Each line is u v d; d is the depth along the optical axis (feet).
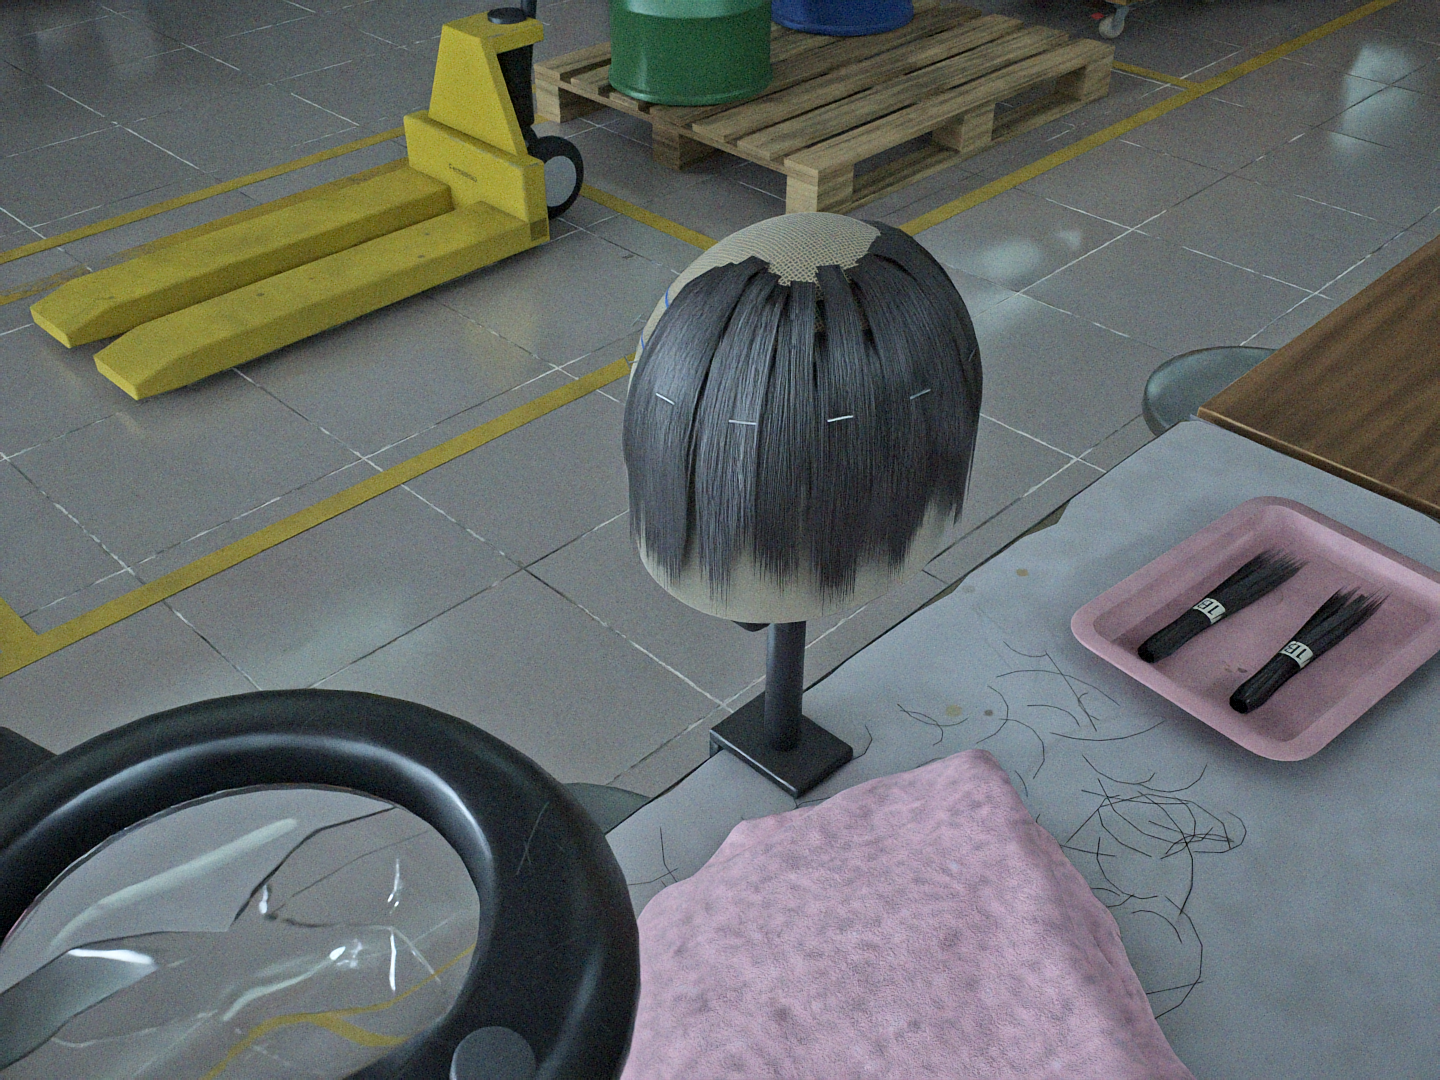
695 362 2.095
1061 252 10.077
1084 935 2.246
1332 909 2.516
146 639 6.777
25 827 0.943
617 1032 0.877
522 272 9.811
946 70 11.781
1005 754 2.814
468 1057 0.792
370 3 14.563
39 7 14.429
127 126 11.901
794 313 2.066
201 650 6.716
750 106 11.123
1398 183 11.045
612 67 11.425
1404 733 2.863
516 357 8.891
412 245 9.501
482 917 0.899
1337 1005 2.361
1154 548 3.343
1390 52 13.456
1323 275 9.806
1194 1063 2.275
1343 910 2.515
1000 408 8.432
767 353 2.062
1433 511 3.494
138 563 7.243
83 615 6.909
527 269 9.847
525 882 0.907
